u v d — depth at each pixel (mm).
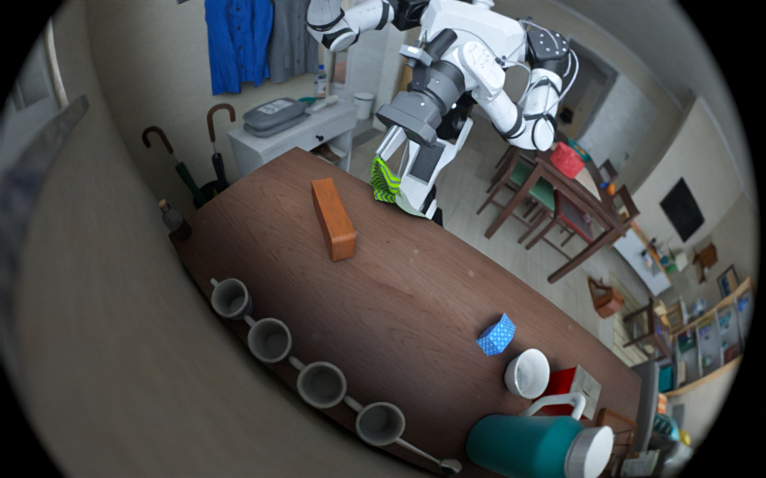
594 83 3016
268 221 418
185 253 346
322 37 378
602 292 1417
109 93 268
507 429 179
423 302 365
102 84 220
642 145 1465
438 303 367
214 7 329
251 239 389
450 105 327
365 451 209
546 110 371
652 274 1344
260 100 907
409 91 353
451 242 450
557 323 361
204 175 885
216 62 527
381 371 292
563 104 4095
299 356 288
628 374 264
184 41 399
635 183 1877
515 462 124
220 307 276
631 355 988
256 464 64
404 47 235
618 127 1641
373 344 315
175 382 74
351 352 304
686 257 882
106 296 61
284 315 320
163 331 107
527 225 1452
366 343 314
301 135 925
